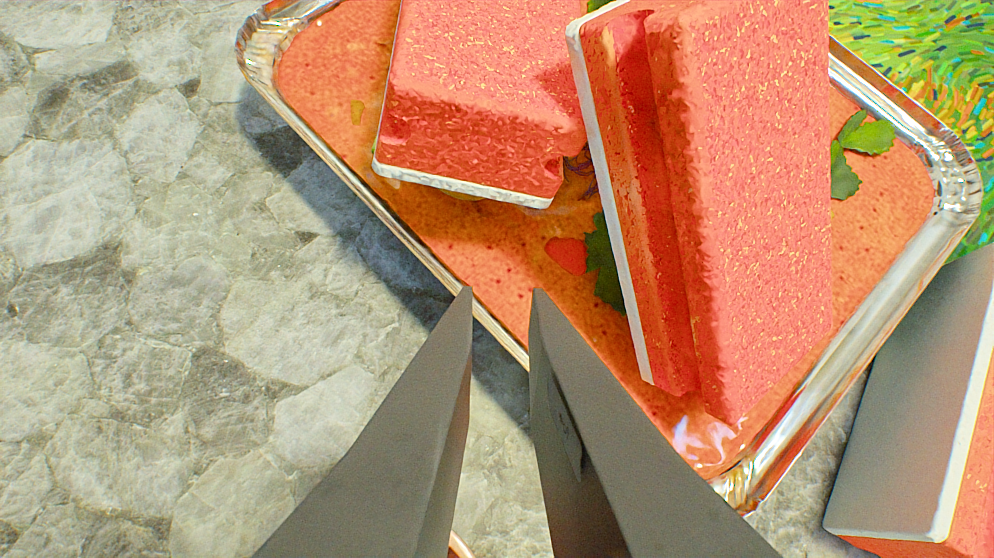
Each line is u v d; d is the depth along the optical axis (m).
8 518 0.255
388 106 0.195
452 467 0.076
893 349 0.319
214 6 0.364
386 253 0.320
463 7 0.216
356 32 0.314
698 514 0.058
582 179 0.298
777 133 0.187
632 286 0.227
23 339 0.282
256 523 0.266
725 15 0.159
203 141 0.331
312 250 0.315
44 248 0.299
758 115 0.179
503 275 0.275
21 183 0.309
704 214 0.179
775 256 0.206
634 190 0.198
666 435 0.256
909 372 0.296
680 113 0.165
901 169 0.324
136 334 0.289
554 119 0.199
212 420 0.279
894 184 0.320
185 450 0.273
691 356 0.236
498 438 0.292
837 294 0.291
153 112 0.333
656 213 0.205
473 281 0.270
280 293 0.305
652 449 0.065
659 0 0.175
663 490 0.060
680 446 0.256
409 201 0.282
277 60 0.300
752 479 0.249
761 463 0.252
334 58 0.307
